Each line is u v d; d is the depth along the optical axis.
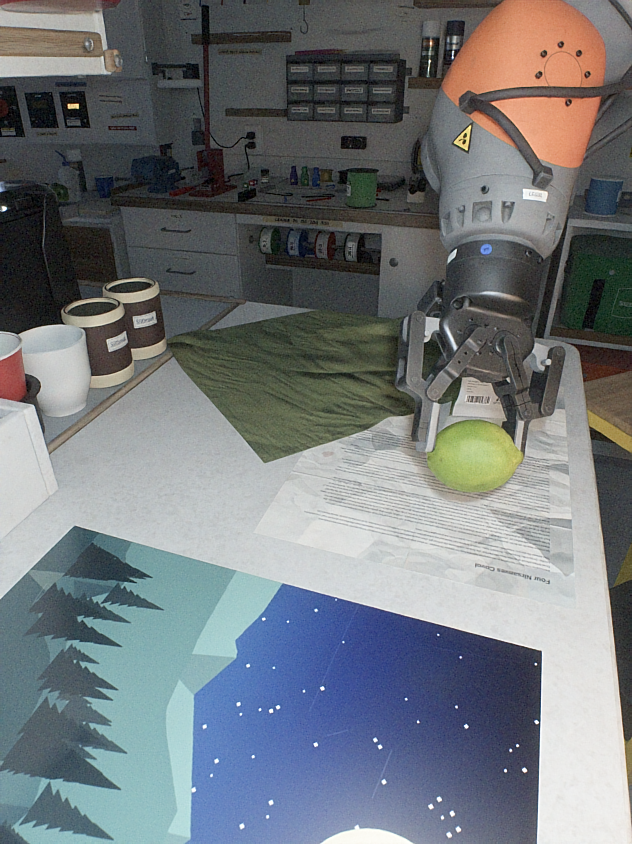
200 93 2.432
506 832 0.331
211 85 2.400
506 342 0.442
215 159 2.093
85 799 0.347
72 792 0.351
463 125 0.440
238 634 0.455
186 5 2.268
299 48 2.217
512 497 0.600
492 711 0.397
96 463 0.655
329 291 2.698
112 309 0.821
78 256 2.398
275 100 2.347
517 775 0.359
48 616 0.469
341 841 0.328
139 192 2.202
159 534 0.555
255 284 2.331
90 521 0.571
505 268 0.426
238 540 0.548
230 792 0.352
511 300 0.426
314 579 0.506
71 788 0.353
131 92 2.377
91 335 0.764
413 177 2.319
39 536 0.552
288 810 0.343
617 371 2.066
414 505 0.591
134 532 0.557
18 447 0.547
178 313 1.059
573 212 1.879
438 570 0.513
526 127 0.415
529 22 0.412
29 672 0.424
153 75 2.346
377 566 0.519
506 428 0.463
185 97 2.474
